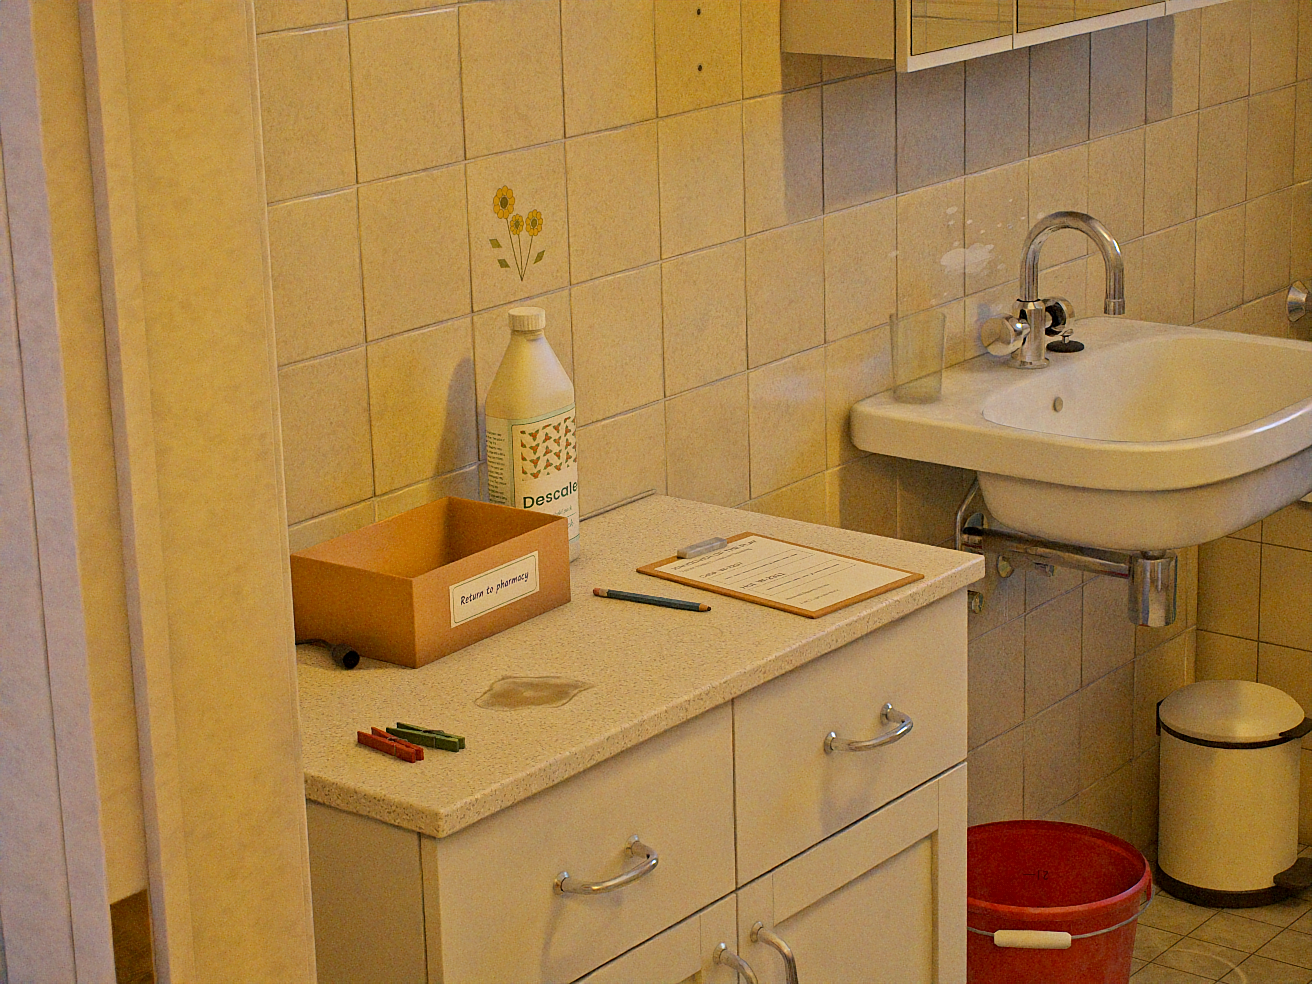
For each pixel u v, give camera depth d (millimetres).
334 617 2639
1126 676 4085
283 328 2647
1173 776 4006
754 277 3224
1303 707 4156
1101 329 3744
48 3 1309
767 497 3308
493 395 2807
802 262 3294
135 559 1389
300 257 2651
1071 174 3751
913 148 3443
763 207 3218
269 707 1492
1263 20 4120
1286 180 4256
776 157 3223
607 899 2482
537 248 2918
